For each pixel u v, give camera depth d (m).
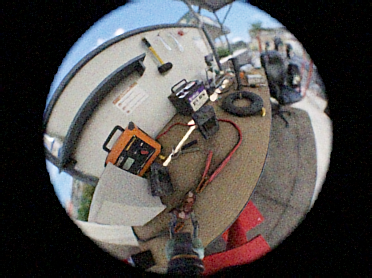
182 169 0.295
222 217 0.126
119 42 0.158
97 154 0.281
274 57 0.343
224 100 0.384
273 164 0.579
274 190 0.408
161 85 0.472
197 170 0.263
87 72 0.123
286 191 0.295
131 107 0.386
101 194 0.081
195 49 0.522
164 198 0.241
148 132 0.516
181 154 0.346
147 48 0.290
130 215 0.125
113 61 0.204
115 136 0.358
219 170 0.210
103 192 0.090
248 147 0.214
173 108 0.603
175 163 0.330
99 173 0.290
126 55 0.235
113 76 0.188
